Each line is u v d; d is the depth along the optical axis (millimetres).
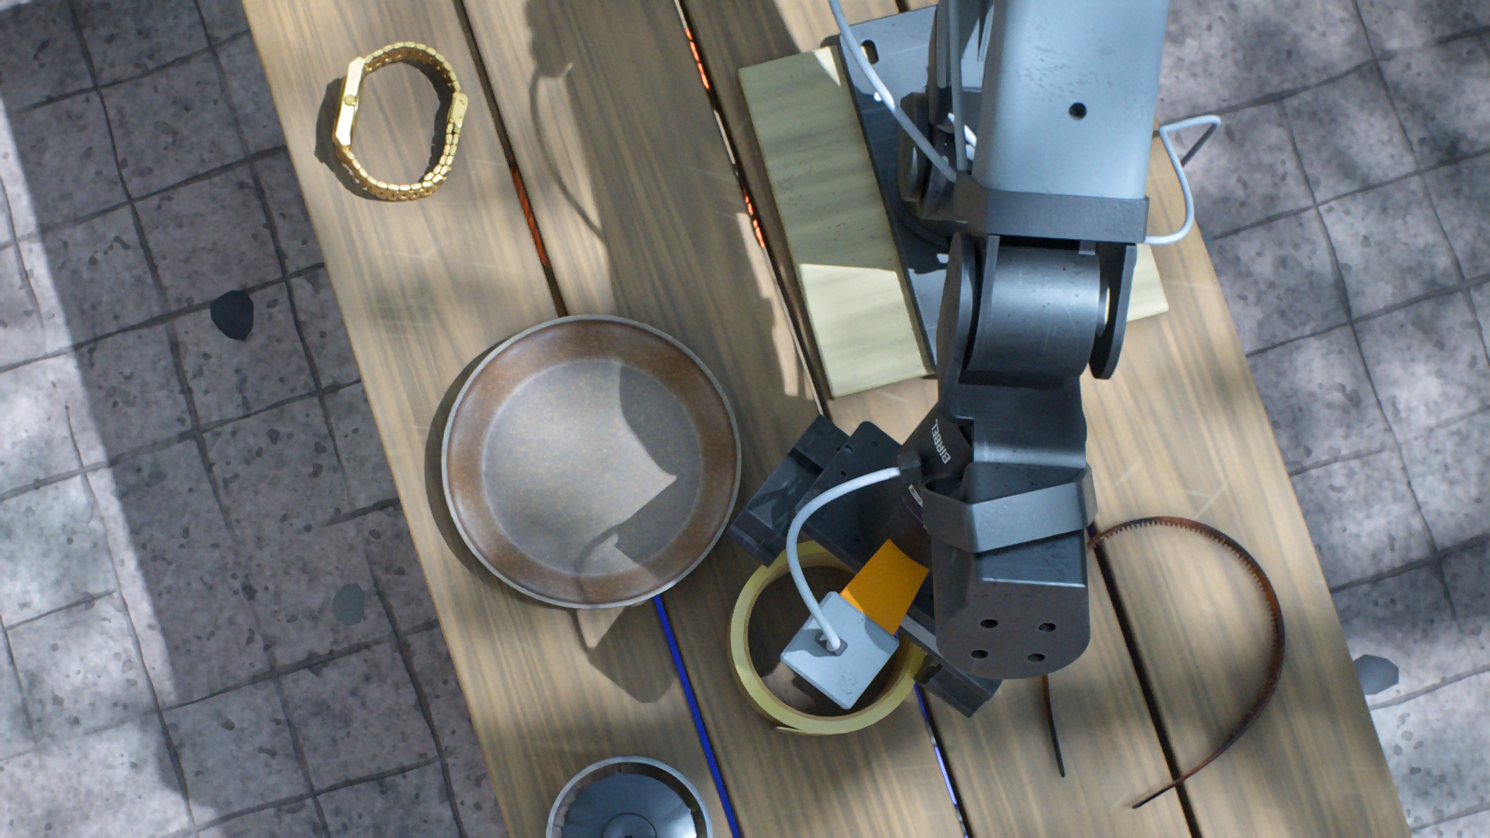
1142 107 749
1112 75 744
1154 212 1083
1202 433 1074
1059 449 823
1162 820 1058
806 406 1076
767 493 947
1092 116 750
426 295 1081
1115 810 1059
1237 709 1062
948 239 1063
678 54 1091
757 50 1091
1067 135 753
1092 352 818
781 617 1067
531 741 1063
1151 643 1065
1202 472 1072
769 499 946
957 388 838
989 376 842
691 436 1070
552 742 1063
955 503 799
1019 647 827
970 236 793
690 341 1078
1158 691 1063
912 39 1072
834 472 939
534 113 1089
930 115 902
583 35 1092
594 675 1065
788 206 1075
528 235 1084
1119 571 1068
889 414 1076
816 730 1014
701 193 1085
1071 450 823
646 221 1084
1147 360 1077
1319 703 1062
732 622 1018
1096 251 782
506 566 1053
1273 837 1057
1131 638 1070
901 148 986
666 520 1066
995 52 755
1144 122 751
